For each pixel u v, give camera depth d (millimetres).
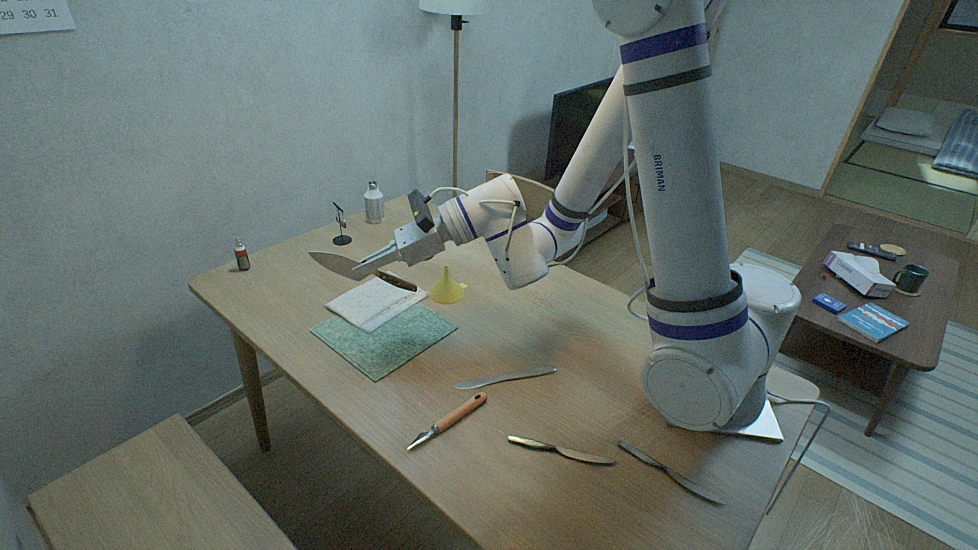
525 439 1019
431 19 1958
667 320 838
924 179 4221
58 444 1555
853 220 3539
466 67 2195
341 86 1784
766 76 3729
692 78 712
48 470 1564
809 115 3653
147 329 1615
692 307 809
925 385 2242
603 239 3152
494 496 926
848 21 3316
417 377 1155
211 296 1355
